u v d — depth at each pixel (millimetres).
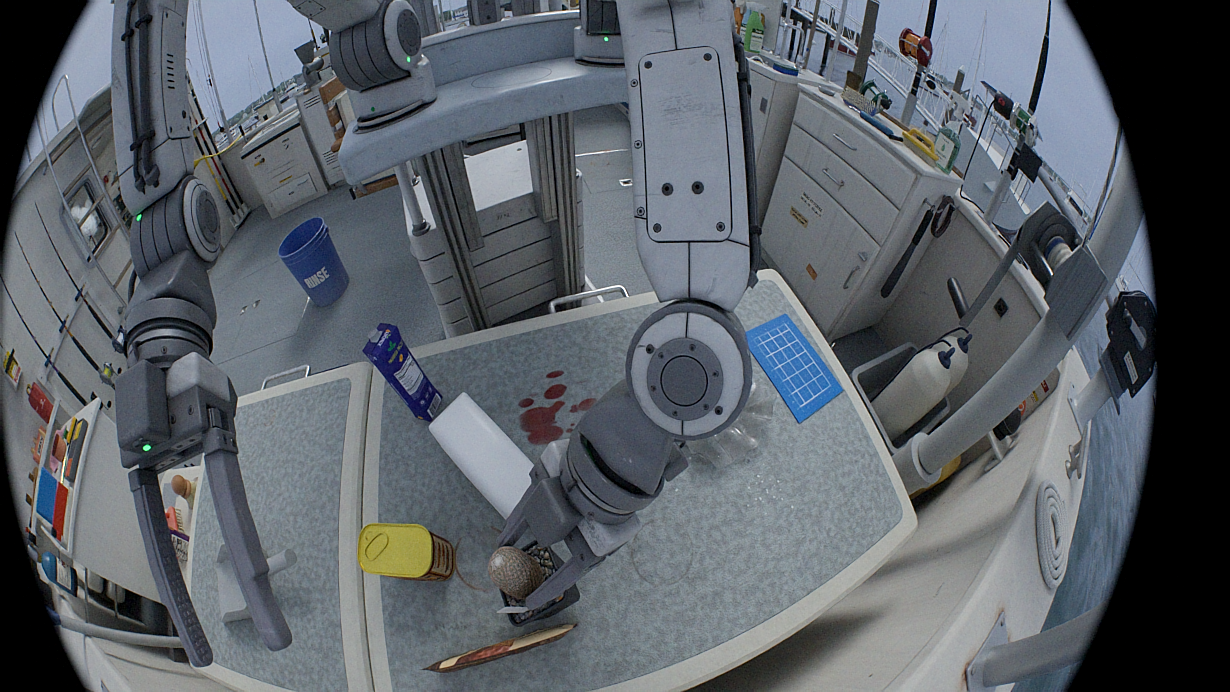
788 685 337
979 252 680
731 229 146
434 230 817
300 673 268
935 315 962
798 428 471
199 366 109
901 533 346
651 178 157
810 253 1244
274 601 106
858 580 326
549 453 241
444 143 393
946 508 558
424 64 347
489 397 531
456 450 378
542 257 1055
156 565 66
